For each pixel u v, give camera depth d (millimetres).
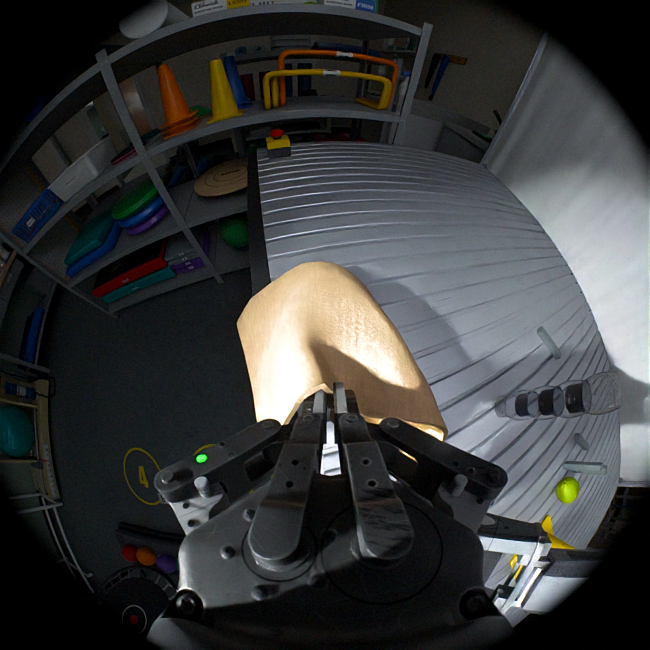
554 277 379
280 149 446
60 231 472
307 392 111
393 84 413
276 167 441
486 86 579
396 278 321
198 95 1301
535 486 170
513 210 497
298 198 381
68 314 993
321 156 478
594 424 200
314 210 366
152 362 953
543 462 187
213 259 1112
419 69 299
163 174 1880
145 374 919
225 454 60
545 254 419
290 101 532
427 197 425
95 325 993
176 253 898
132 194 565
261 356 231
